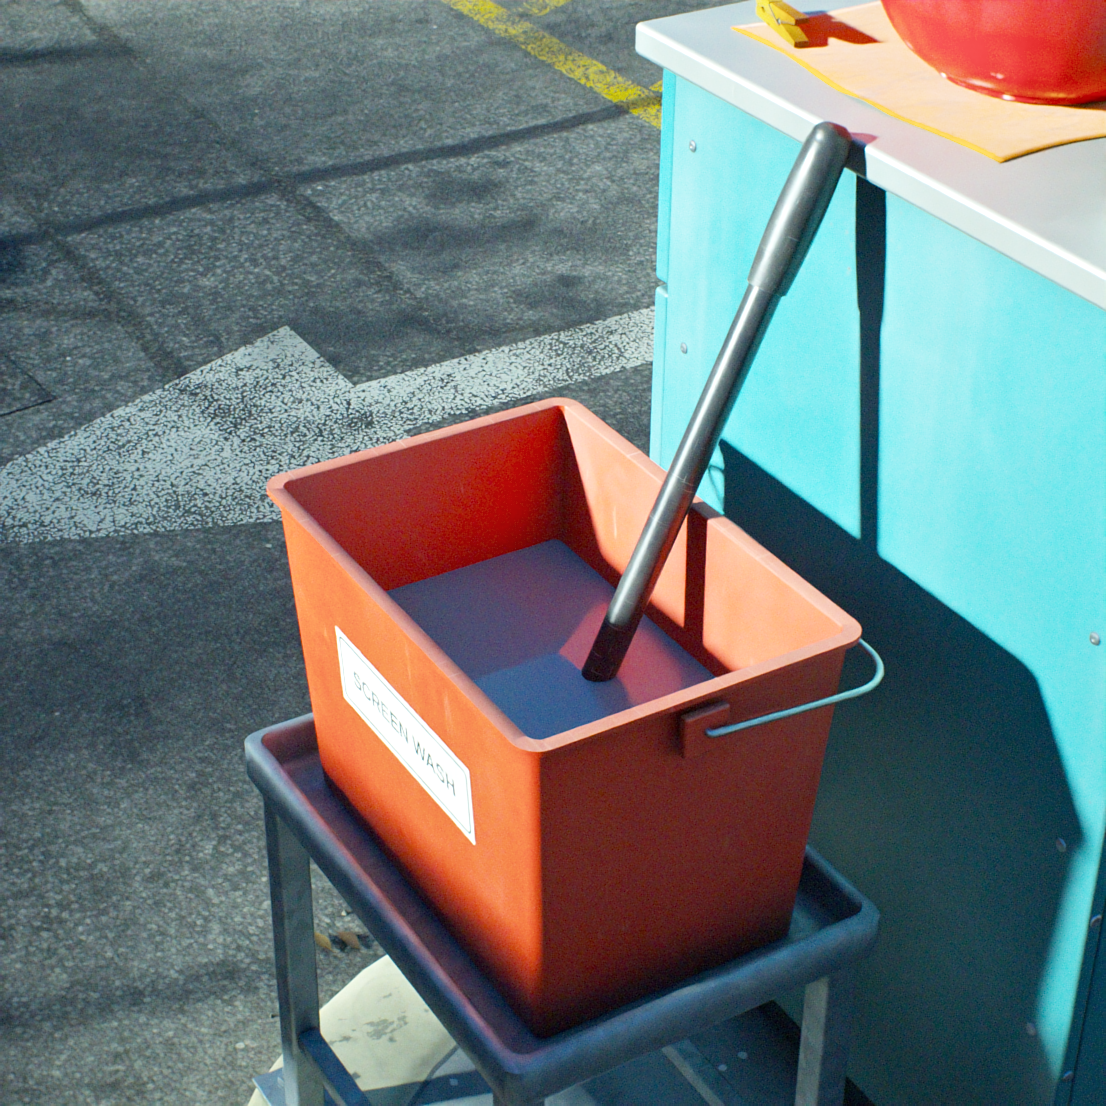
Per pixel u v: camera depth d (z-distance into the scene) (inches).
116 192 140.51
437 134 149.13
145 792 89.90
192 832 87.80
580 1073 51.21
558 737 47.16
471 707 49.09
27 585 102.66
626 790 49.23
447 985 52.34
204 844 87.19
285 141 147.98
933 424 53.02
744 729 49.21
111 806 89.14
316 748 61.60
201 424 115.52
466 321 125.67
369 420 115.77
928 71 55.61
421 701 51.75
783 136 55.13
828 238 54.65
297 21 167.96
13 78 157.33
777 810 52.52
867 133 52.23
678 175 59.76
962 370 51.52
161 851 86.82
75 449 113.03
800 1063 57.90
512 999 52.94
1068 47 51.17
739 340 52.97
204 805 89.22
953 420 52.31
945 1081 60.42
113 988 80.40
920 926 59.42
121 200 139.46
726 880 52.91
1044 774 52.95
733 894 53.35
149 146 146.90
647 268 131.66
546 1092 50.89
